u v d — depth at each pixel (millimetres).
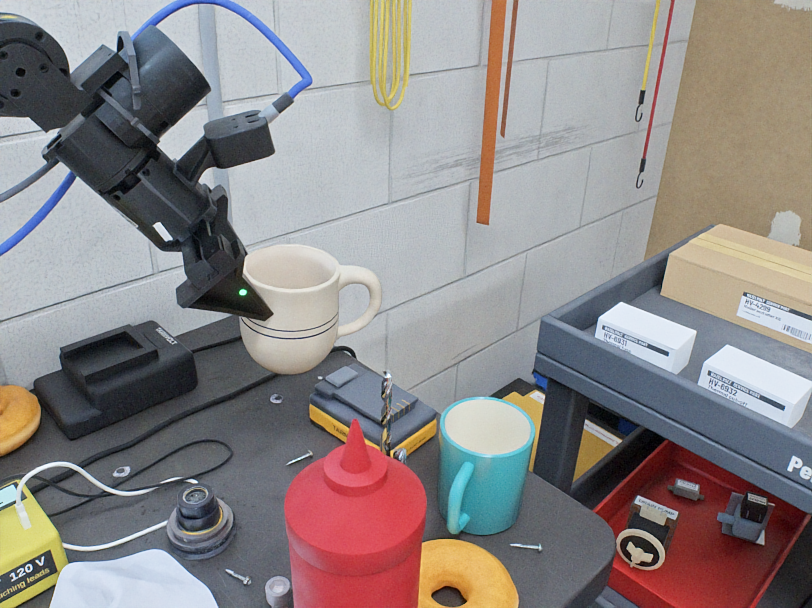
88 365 717
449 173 1192
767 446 580
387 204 1112
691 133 1707
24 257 739
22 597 506
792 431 564
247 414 733
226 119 520
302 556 361
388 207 1116
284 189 956
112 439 688
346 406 694
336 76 946
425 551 531
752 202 1649
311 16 882
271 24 846
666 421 649
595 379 697
